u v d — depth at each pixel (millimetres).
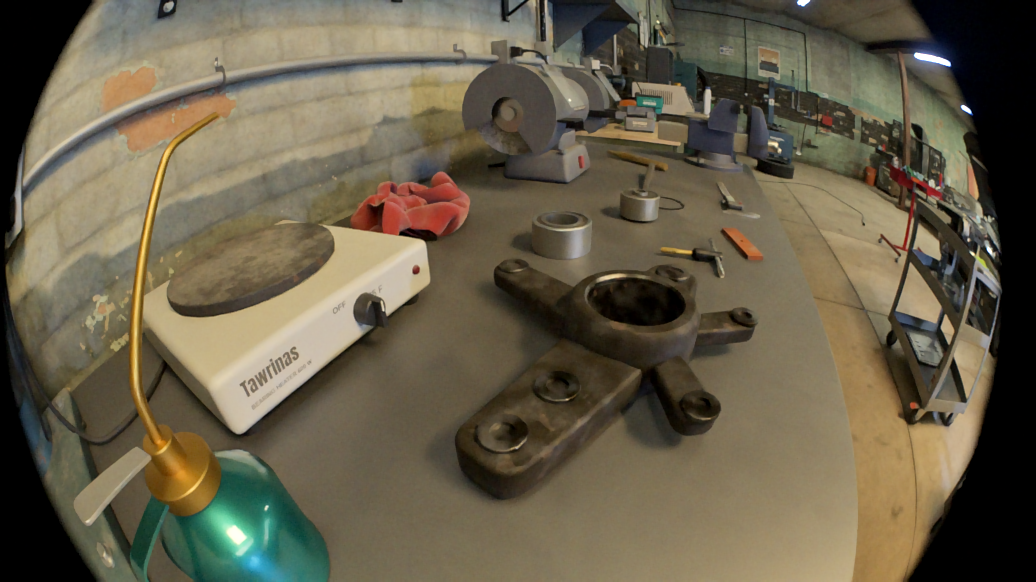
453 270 459
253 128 476
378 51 650
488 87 635
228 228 479
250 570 107
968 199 3271
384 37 650
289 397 278
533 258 479
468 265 469
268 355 238
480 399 279
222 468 132
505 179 823
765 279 413
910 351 1154
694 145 964
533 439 206
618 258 472
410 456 234
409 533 186
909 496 660
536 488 212
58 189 200
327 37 538
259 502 131
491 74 621
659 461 220
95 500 57
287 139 537
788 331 321
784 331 322
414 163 830
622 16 1437
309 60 502
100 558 69
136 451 94
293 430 249
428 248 518
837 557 122
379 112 701
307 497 201
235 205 482
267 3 411
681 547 166
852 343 1567
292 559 131
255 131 480
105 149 265
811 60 5392
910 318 1386
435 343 339
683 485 202
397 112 745
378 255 350
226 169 456
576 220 494
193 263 336
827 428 213
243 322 258
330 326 288
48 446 110
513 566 168
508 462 193
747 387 266
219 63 382
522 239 531
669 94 2210
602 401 228
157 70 299
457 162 974
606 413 233
